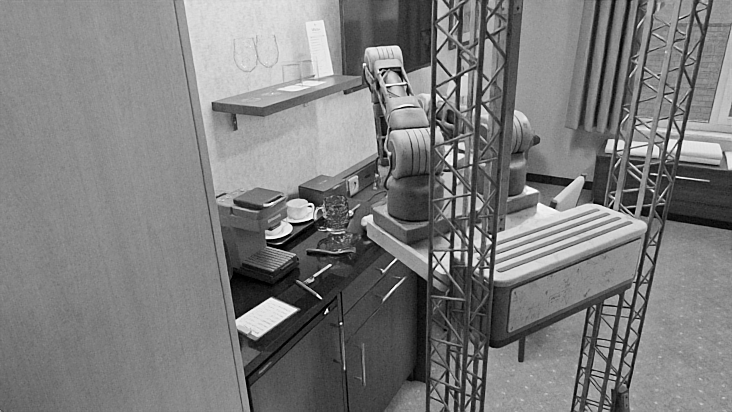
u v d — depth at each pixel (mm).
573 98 3925
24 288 690
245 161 1884
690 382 2309
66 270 737
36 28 648
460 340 959
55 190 703
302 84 1924
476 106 772
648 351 2509
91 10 703
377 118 1481
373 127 2669
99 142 746
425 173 1199
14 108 642
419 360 2329
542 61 4268
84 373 790
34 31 646
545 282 989
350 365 1758
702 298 2902
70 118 704
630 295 2954
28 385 718
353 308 1704
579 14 4007
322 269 1636
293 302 1479
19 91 643
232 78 1757
